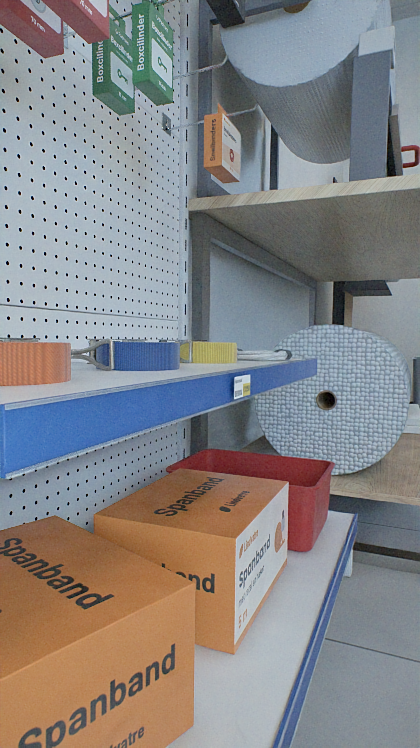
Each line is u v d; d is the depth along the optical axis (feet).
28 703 1.175
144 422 1.316
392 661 2.656
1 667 1.163
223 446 5.387
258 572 2.216
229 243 4.709
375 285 9.173
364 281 9.242
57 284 2.568
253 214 4.164
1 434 0.871
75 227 2.686
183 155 3.787
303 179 8.478
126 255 3.158
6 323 2.261
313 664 2.046
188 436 4.538
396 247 5.563
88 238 2.793
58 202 2.555
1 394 1.130
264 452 5.139
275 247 5.623
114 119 2.989
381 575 3.612
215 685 1.779
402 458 4.965
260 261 5.644
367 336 4.147
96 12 1.844
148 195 3.386
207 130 3.268
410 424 6.354
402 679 2.519
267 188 6.549
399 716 2.276
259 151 6.173
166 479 2.705
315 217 4.245
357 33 3.948
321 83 4.176
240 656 1.940
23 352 1.341
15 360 1.331
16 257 2.304
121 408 1.210
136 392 1.273
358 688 2.447
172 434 3.853
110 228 2.987
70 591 1.505
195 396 1.616
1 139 2.204
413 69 11.826
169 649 1.498
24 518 2.414
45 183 2.464
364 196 3.623
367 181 3.544
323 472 3.450
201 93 4.275
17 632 1.298
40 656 1.202
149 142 3.375
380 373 4.125
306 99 4.390
